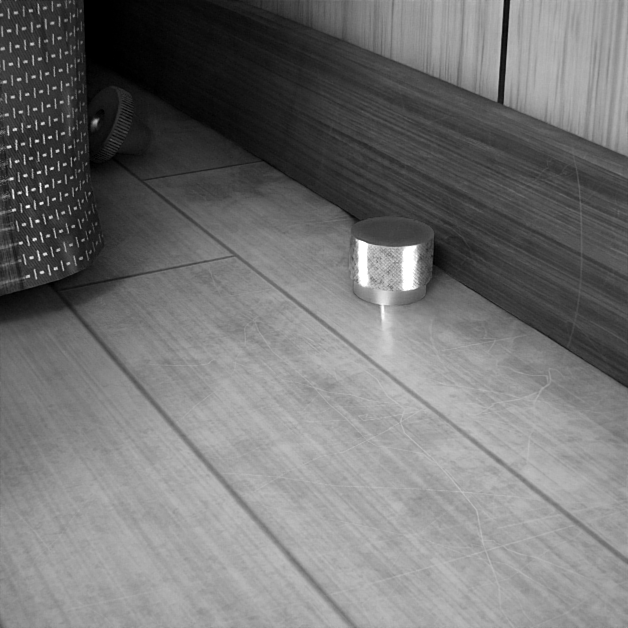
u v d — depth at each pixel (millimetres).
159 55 695
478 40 451
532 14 420
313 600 299
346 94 519
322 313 448
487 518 331
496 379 404
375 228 459
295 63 553
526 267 432
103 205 547
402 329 437
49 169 424
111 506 334
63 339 426
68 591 300
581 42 401
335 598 299
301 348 422
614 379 404
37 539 319
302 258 494
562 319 420
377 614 294
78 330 433
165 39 683
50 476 347
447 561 314
